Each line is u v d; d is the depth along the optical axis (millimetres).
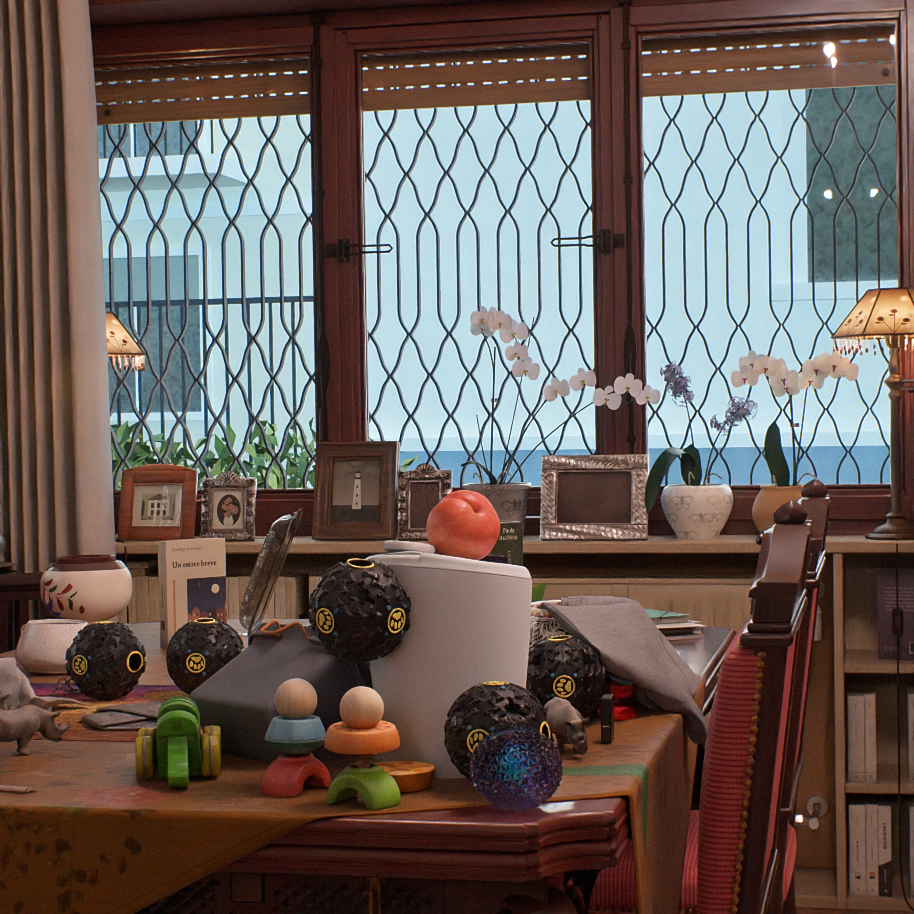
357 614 2137
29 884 2070
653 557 4977
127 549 4960
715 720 2280
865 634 4852
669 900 2438
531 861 1965
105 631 2826
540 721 2117
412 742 2206
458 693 2188
